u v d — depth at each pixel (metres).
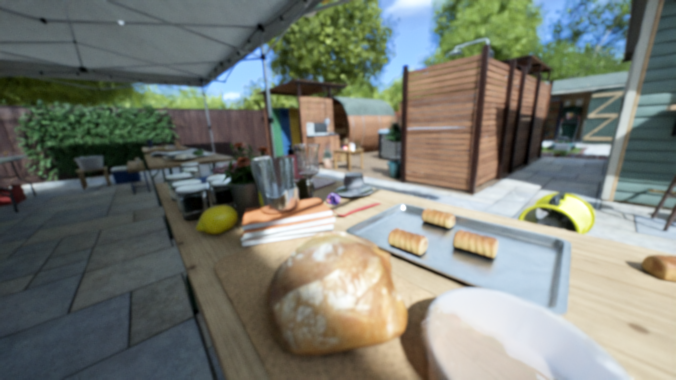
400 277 0.393
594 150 7.090
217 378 0.974
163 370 1.015
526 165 5.215
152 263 1.870
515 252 0.458
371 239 0.536
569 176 4.074
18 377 1.012
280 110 8.136
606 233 2.039
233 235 0.590
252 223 0.525
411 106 3.763
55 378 1.000
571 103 11.223
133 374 1.004
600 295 0.340
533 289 0.356
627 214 2.409
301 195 0.885
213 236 0.589
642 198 2.604
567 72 12.865
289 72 16.270
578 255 0.441
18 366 1.061
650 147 2.496
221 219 0.576
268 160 0.637
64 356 1.100
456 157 3.379
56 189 4.809
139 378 0.986
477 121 3.064
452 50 19.064
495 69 3.274
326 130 6.453
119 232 2.505
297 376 0.243
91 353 1.109
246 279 0.406
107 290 1.563
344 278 0.265
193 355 1.078
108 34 4.155
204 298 0.369
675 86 2.313
